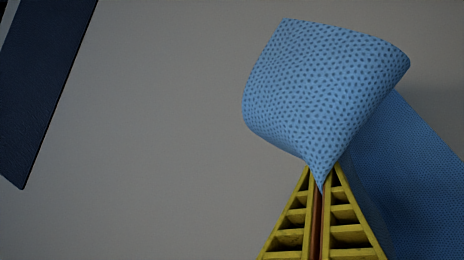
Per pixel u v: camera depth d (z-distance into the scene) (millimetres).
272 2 428
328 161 109
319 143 109
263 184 382
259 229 373
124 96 535
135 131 506
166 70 500
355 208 98
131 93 528
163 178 459
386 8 353
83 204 530
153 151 478
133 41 553
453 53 312
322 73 113
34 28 726
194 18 493
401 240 301
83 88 596
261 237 370
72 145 577
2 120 712
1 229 633
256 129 134
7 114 707
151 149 481
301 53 119
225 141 420
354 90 108
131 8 574
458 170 290
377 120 333
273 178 377
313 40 118
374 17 357
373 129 333
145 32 542
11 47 762
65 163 576
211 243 400
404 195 305
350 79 109
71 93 611
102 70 579
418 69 325
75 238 523
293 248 107
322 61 114
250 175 393
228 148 416
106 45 588
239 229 385
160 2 539
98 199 515
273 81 122
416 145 311
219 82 445
